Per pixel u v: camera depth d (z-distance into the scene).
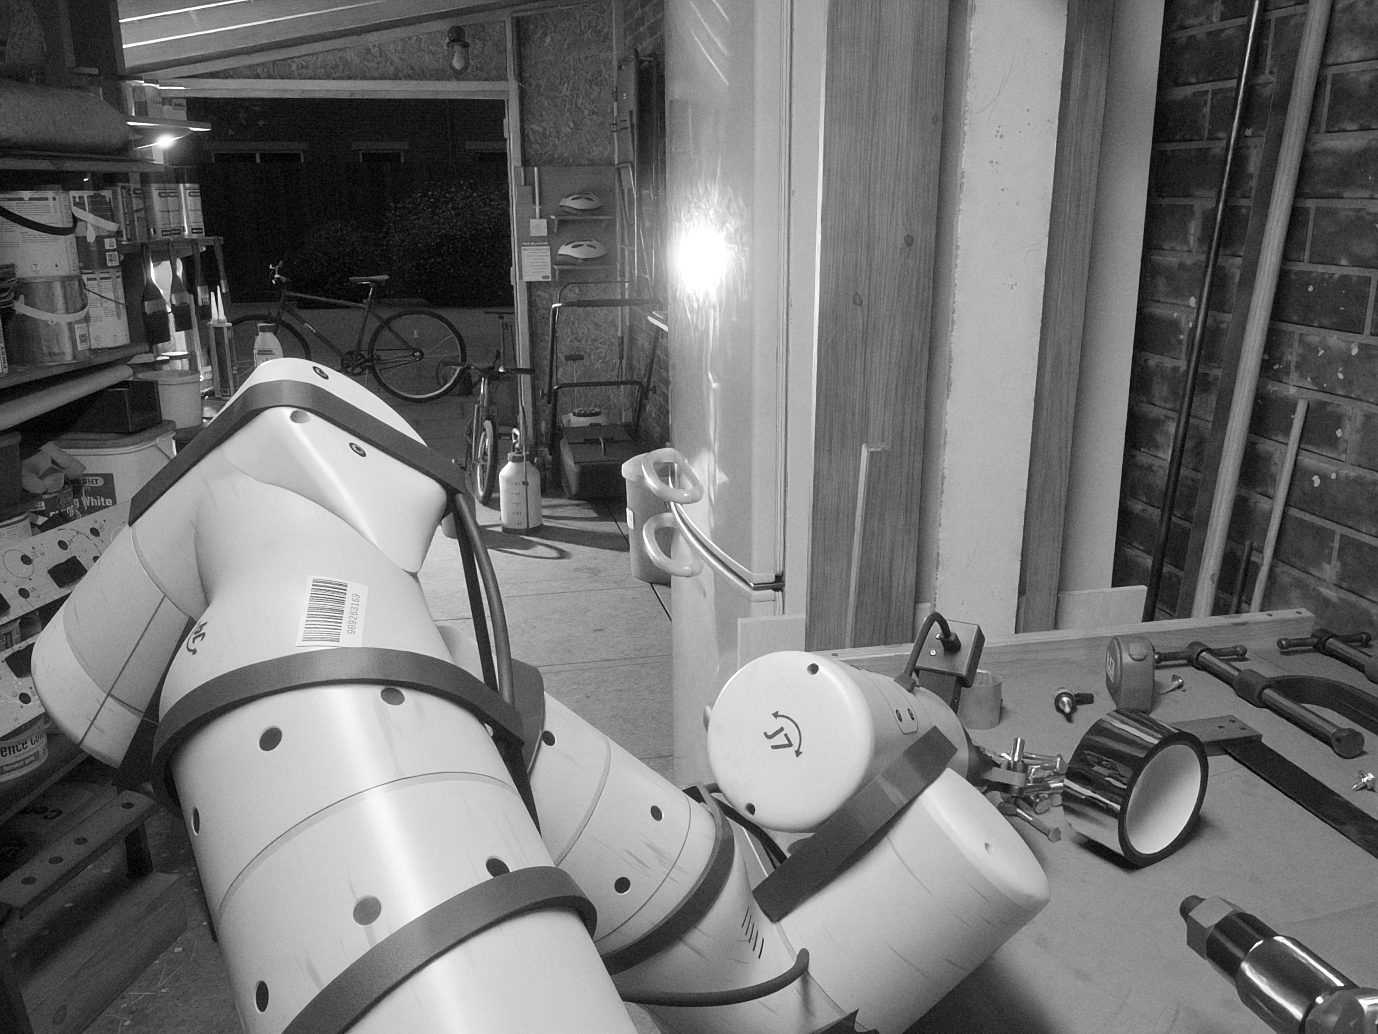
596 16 6.146
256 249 15.668
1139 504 1.829
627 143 5.061
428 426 7.530
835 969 0.616
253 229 15.599
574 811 0.567
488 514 5.485
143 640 0.485
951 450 1.501
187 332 3.528
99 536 2.090
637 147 4.927
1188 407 1.575
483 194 16.082
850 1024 0.618
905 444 1.486
